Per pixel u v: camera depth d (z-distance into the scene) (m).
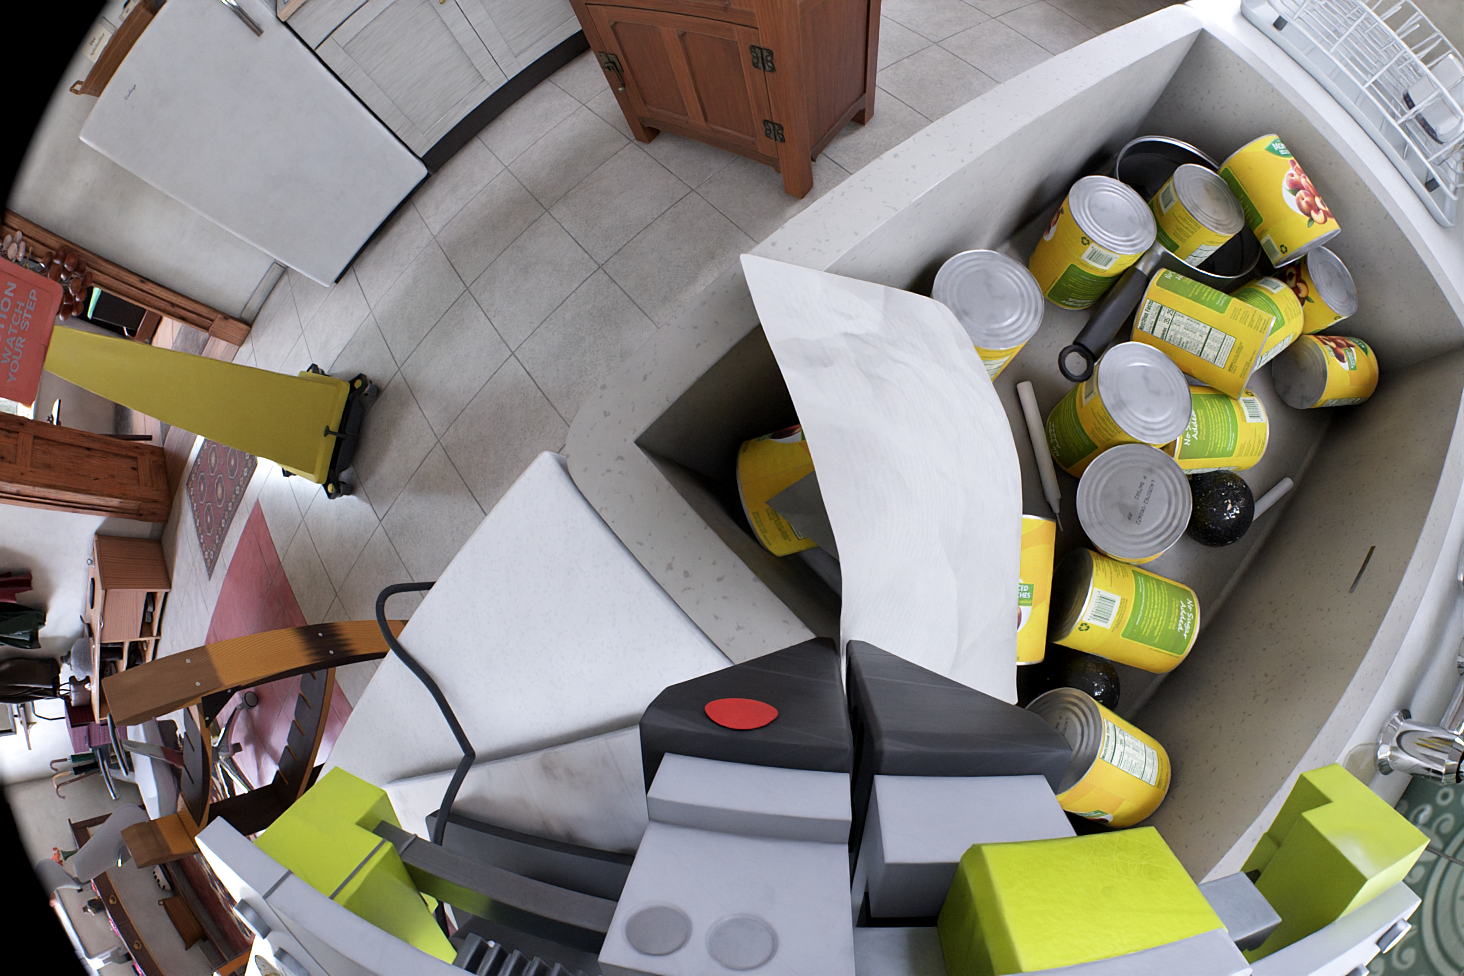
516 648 0.213
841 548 0.110
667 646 0.216
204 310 0.839
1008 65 1.280
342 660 0.603
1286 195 0.289
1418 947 0.117
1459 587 0.234
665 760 0.053
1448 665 0.228
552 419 1.124
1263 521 0.412
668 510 0.218
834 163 1.213
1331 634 0.262
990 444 0.228
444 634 0.212
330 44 0.504
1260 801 0.219
